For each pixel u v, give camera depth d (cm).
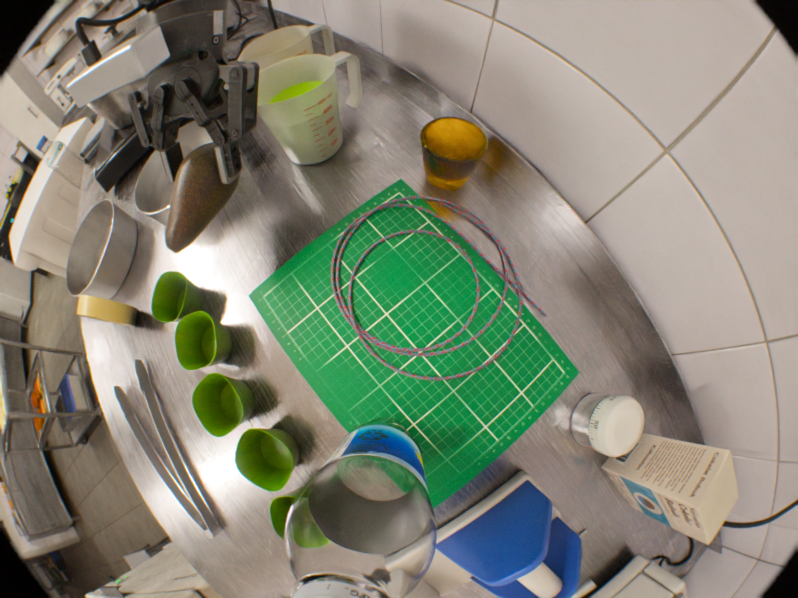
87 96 5.8
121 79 6.2
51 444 83.9
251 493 23.1
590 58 13.2
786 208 5.1
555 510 21.0
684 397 21.1
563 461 24.1
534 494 19.0
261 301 27.5
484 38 19.3
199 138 30.5
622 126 15.5
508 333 26.9
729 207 10.4
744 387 13.4
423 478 14.4
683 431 22.6
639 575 15.0
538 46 15.9
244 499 22.9
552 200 26.3
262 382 25.9
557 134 22.1
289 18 38.0
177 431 24.2
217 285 28.1
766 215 7.2
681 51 6.4
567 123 20.2
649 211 18.3
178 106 13.6
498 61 20.6
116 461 91.9
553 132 22.3
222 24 10.1
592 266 26.9
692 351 20.1
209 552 20.5
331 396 25.5
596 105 16.2
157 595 17.6
